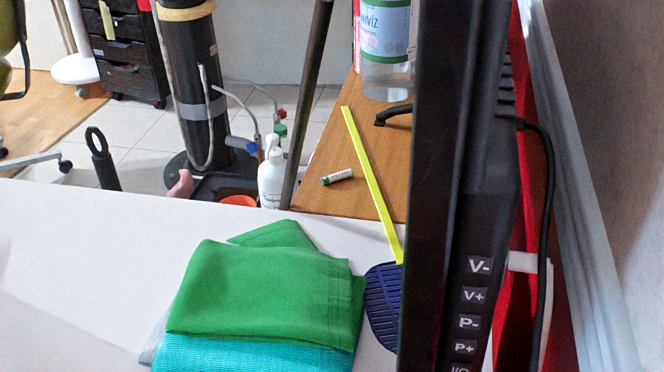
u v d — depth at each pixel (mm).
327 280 525
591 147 384
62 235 628
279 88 2674
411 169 237
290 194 624
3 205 677
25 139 2362
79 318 529
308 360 461
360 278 548
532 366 325
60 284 566
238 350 465
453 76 207
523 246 625
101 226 639
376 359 482
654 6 288
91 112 2535
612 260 313
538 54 600
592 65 403
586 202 356
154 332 498
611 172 334
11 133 2408
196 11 1681
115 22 2286
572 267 366
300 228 619
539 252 346
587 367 305
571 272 363
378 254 588
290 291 508
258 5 2470
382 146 758
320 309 493
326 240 608
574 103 448
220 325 471
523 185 672
